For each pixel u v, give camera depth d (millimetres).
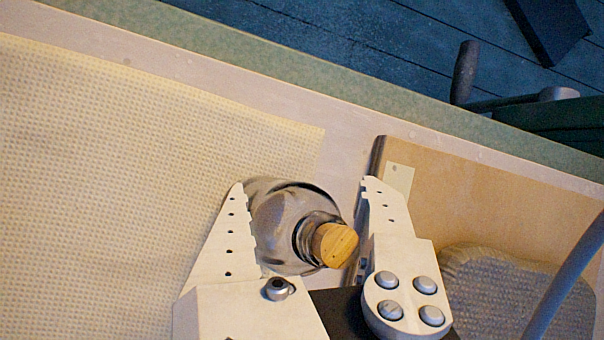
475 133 322
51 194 208
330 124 259
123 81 216
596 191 340
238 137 237
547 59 1403
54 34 208
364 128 267
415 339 101
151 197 224
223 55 256
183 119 227
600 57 1529
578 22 1426
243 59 260
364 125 267
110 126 215
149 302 227
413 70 1268
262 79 244
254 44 262
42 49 204
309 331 102
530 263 279
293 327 102
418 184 268
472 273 258
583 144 401
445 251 267
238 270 125
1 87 199
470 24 1331
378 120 270
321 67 277
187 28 248
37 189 206
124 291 222
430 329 102
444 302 110
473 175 283
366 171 269
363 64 1212
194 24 249
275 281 110
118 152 217
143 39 222
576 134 410
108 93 214
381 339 106
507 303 268
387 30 1233
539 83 1437
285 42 1132
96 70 212
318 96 256
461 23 1319
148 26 241
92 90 211
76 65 209
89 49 214
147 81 220
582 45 1497
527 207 300
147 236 225
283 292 108
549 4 1380
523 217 299
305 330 102
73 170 211
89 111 211
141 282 225
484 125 324
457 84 647
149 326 227
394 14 1238
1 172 201
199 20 250
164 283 229
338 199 263
